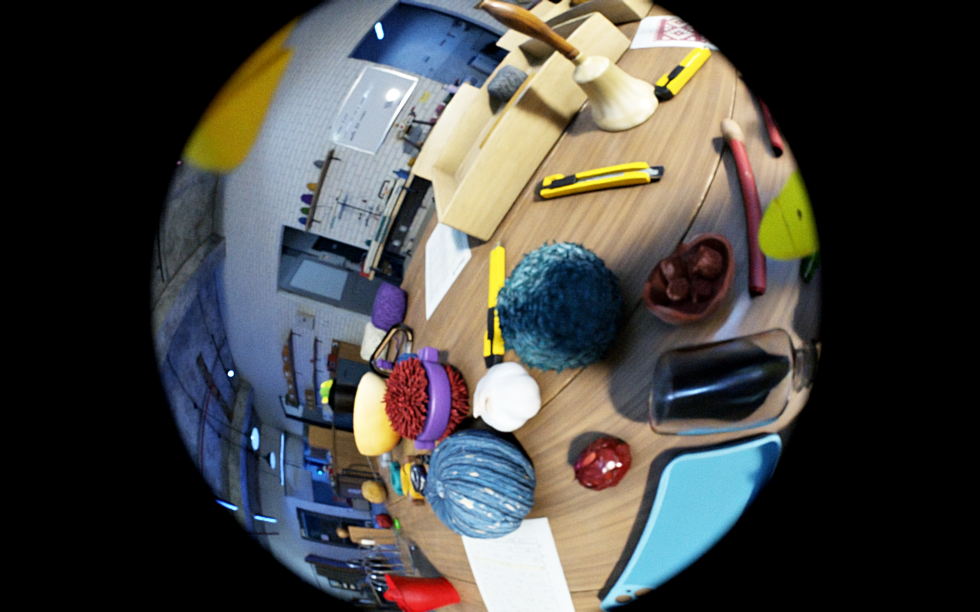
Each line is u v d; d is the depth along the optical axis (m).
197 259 1.122
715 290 0.071
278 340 2.863
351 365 3.138
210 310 1.758
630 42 0.123
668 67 0.093
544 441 0.155
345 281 3.507
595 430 0.125
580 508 0.105
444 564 0.180
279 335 2.823
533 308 0.111
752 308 0.061
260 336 2.693
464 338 0.294
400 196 1.842
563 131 0.222
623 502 0.085
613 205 0.157
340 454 1.955
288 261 3.569
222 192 1.324
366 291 3.637
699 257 0.076
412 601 0.082
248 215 1.726
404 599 0.081
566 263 0.110
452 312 0.341
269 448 3.605
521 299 0.116
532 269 0.119
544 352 0.110
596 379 0.138
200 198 0.928
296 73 0.988
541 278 0.113
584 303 0.104
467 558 0.157
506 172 0.246
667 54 0.086
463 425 0.247
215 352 1.914
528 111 0.201
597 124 0.175
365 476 1.910
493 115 0.425
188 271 0.940
